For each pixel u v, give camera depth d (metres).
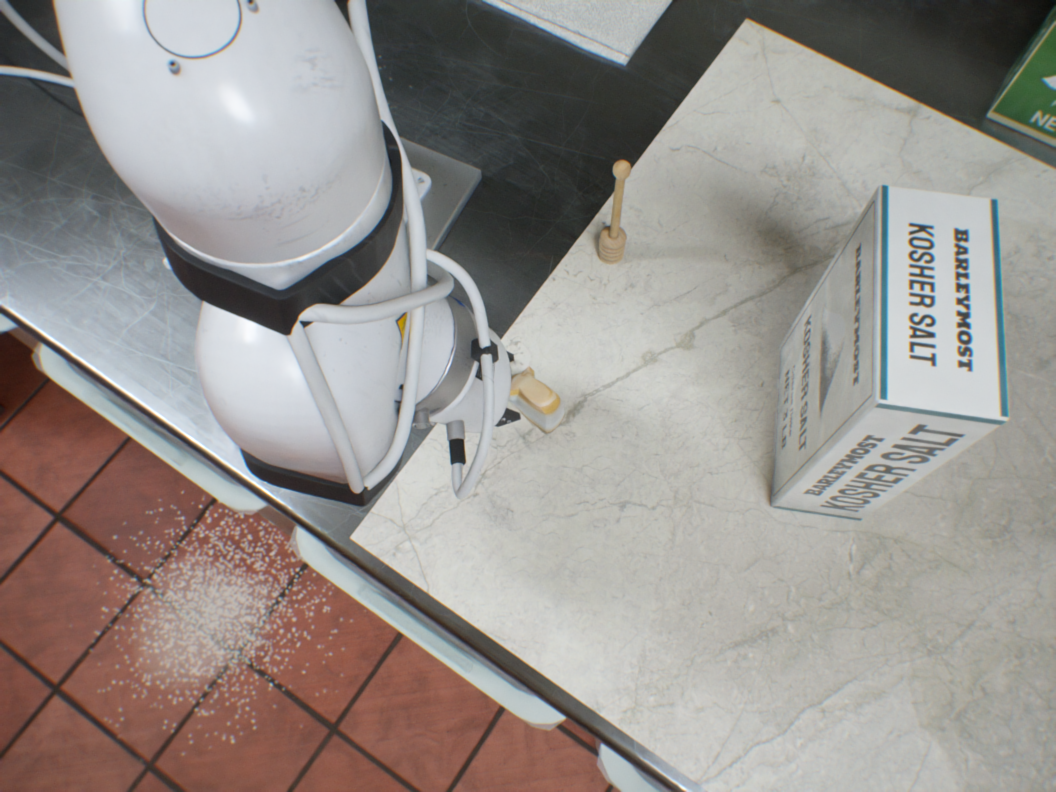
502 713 1.404
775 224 0.678
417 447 0.611
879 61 0.741
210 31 0.212
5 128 0.715
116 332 0.645
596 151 0.706
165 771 1.369
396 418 0.414
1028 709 0.545
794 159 0.701
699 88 0.728
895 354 0.416
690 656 0.557
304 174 0.232
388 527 0.588
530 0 0.755
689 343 0.640
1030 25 0.755
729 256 0.667
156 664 1.429
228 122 0.216
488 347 0.486
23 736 1.388
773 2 0.765
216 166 0.220
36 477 1.549
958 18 0.758
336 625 1.453
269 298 0.272
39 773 1.368
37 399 1.604
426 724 1.394
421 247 0.352
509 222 0.681
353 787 1.361
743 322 0.646
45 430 1.582
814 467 0.505
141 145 0.219
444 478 0.601
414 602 0.575
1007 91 0.688
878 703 0.546
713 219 0.680
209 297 0.287
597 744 1.208
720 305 0.652
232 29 0.213
